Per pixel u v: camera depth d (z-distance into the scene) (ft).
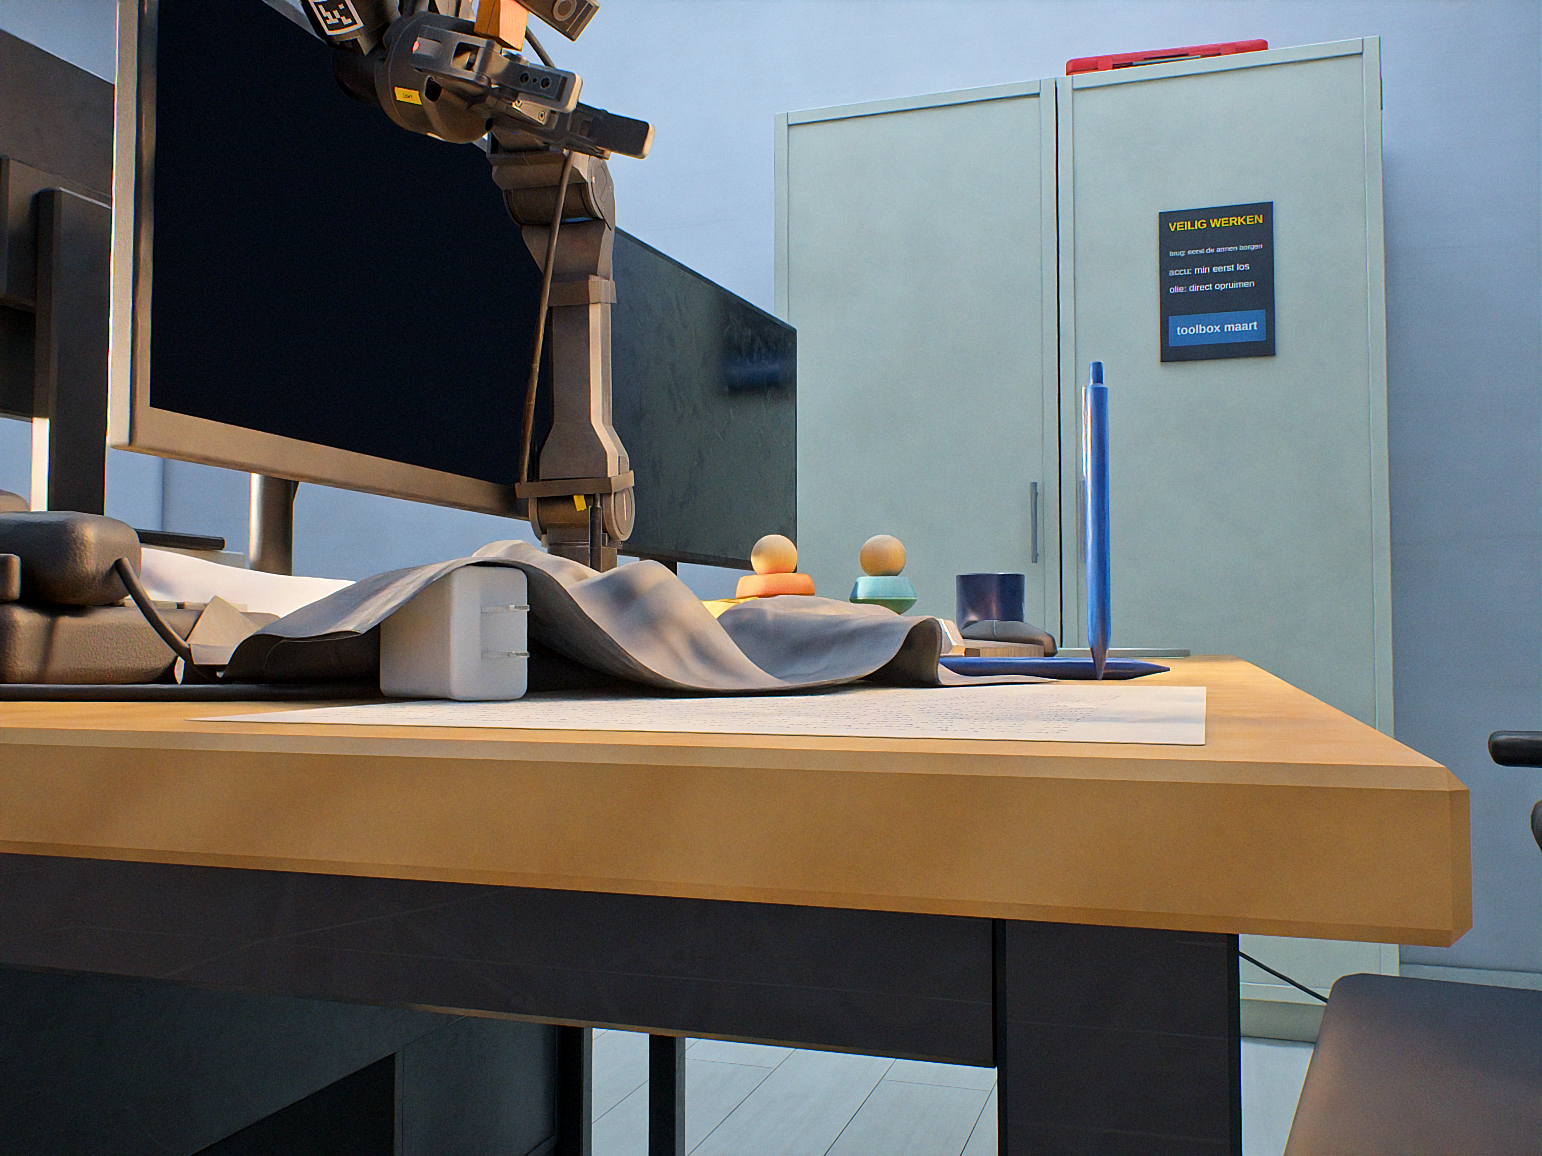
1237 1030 0.730
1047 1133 0.754
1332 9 9.886
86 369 3.809
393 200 3.507
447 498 3.740
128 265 2.670
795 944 0.839
